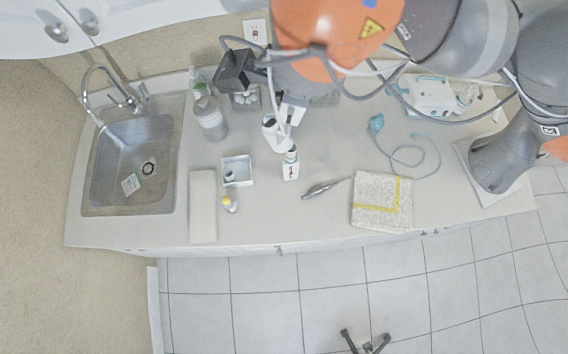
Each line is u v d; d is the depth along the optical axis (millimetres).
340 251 1688
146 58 820
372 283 1619
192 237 794
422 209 844
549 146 528
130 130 1021
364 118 955
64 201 830
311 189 839
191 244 807
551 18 285
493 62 267
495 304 1528
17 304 603
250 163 875
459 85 1028
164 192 1039
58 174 800
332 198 857
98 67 658
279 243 811
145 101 920
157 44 770
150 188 1045
